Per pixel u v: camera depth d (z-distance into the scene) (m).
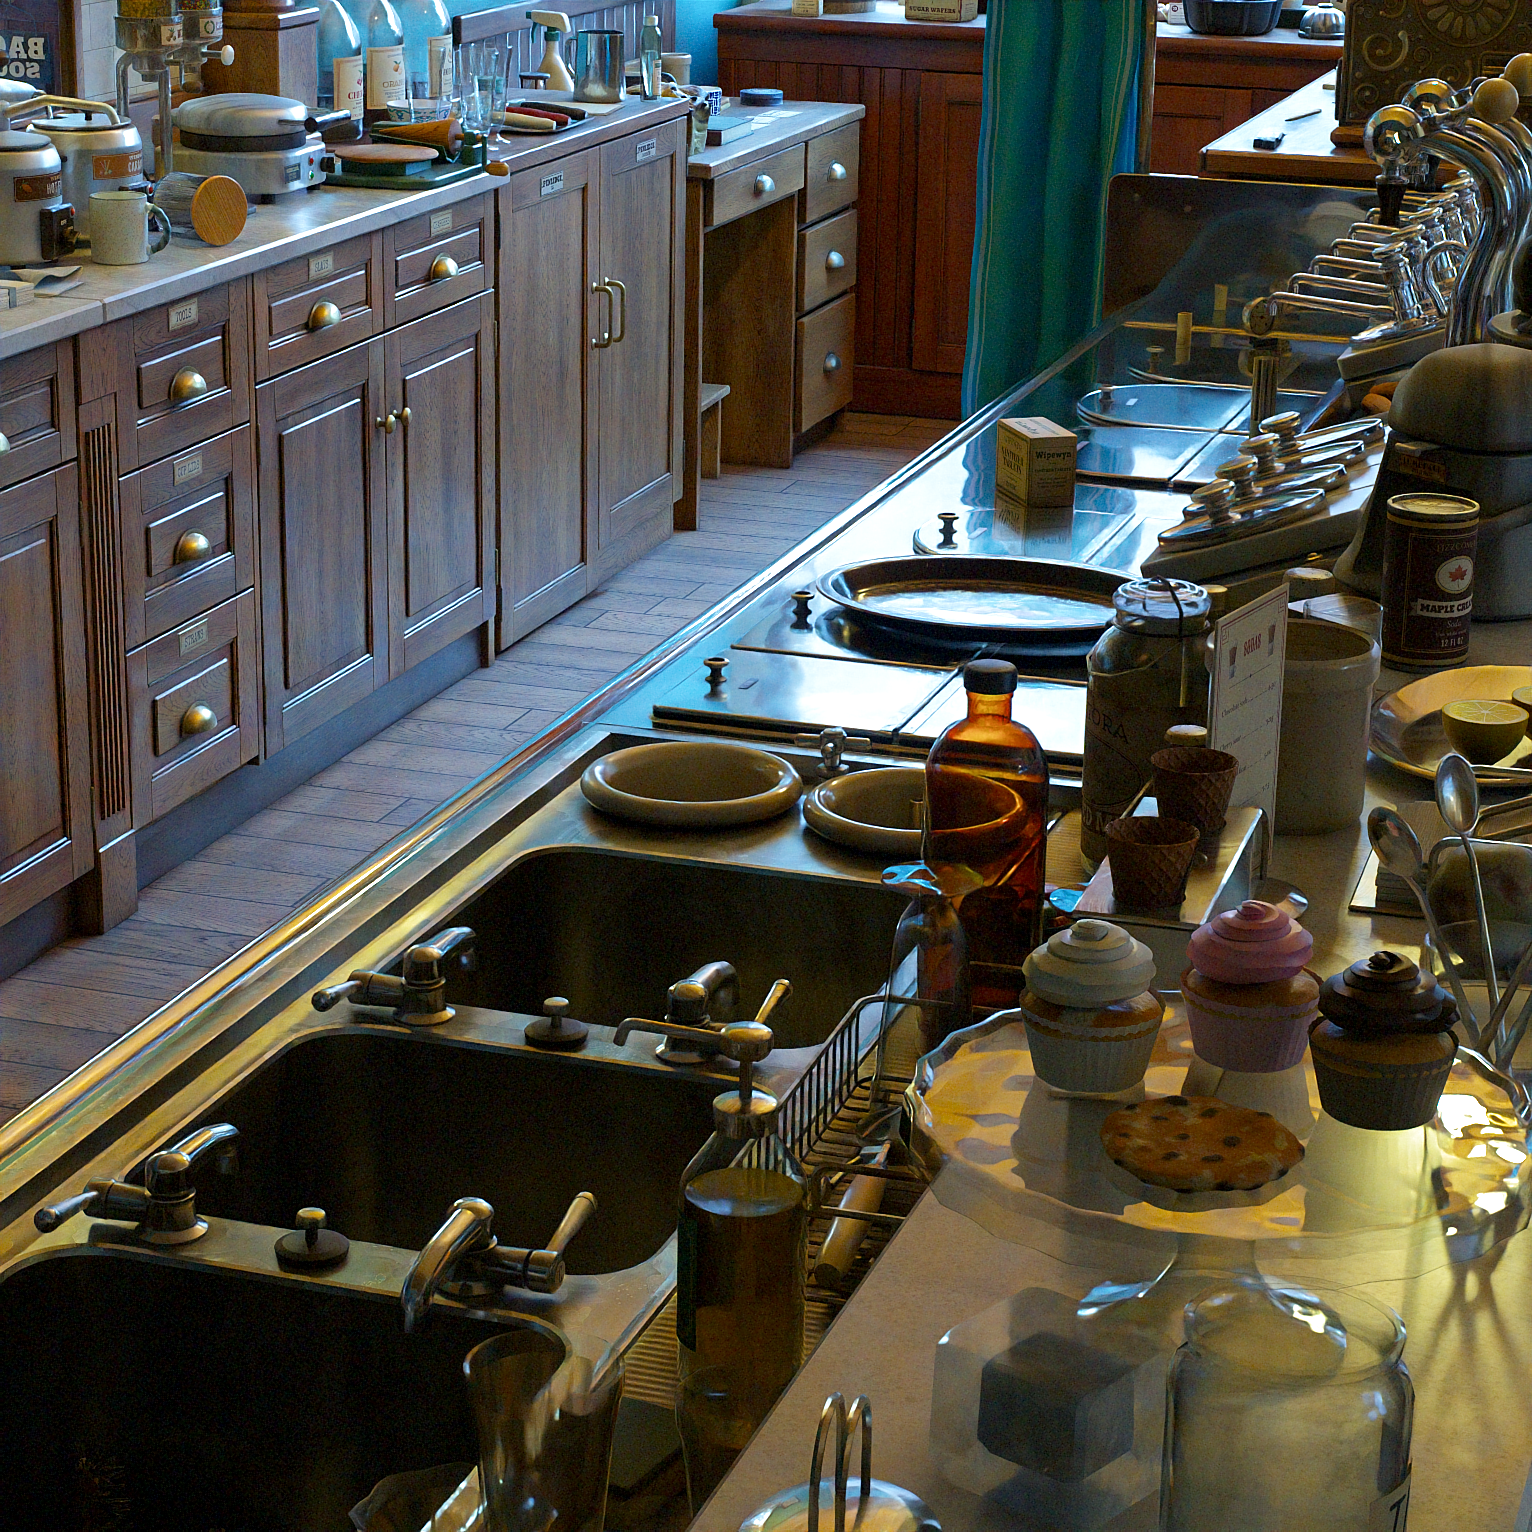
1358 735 2.251
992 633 3.565
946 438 4.564
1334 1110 1.539
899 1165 2.383
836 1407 1.406
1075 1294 1.620
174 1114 2.499
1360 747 2.256
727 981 2.665
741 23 8.498
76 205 5.260
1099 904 1.817
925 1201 1.714
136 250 5.162
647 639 6.686
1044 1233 1.681
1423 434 2.783
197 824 5.454
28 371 4.747
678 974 3.077
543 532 6.702
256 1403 2.286
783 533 7.503
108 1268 2.295
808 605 3.724
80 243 5.334
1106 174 5.367
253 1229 2.321
